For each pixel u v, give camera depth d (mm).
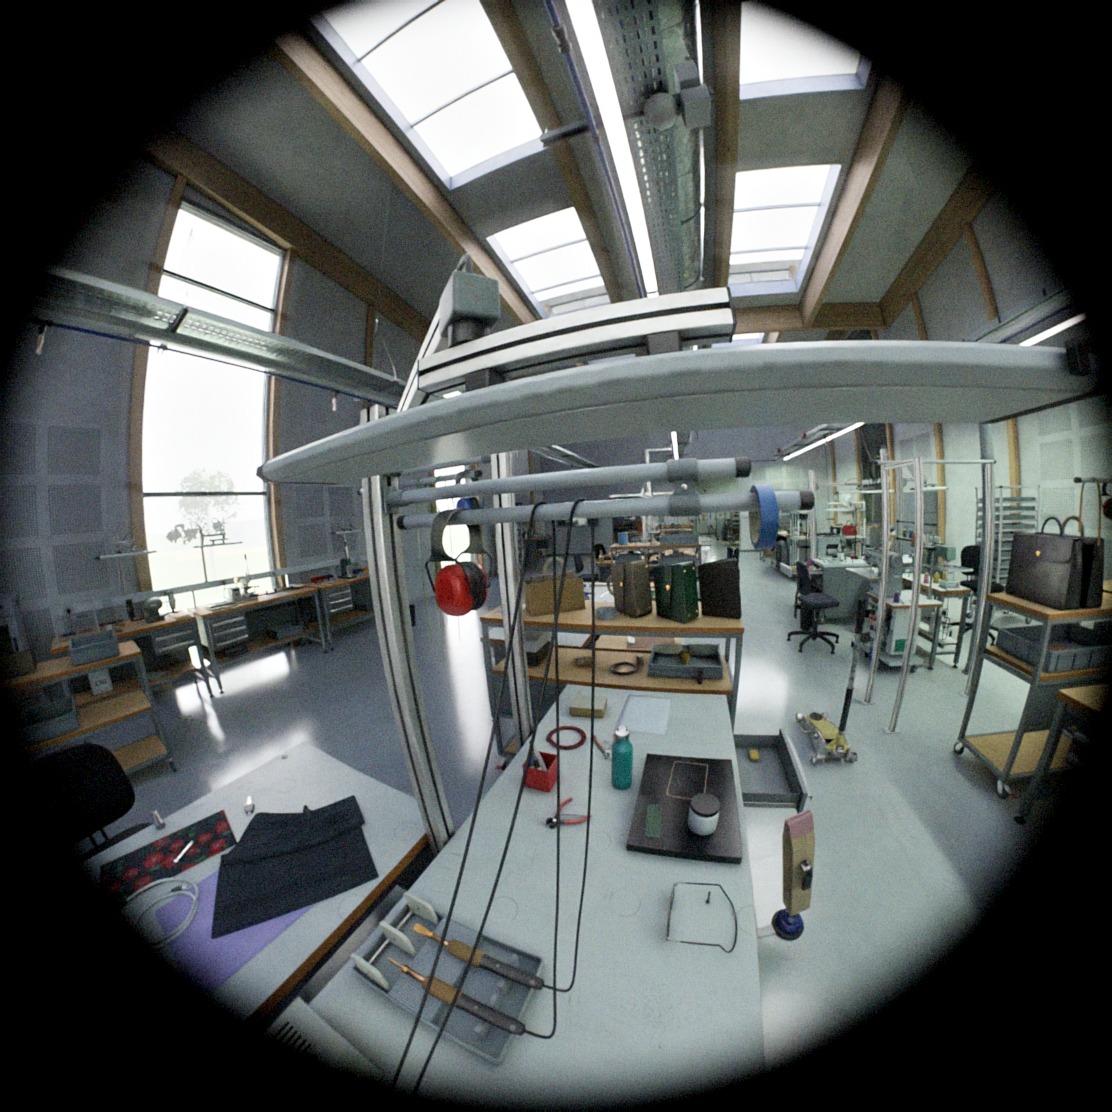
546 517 571
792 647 3368
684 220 1877
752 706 2426
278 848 629
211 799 747
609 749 1160
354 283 4920
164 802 1239
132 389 2263
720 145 2769
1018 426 2614
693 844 680
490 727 2516
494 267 5328
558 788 502
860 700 2128
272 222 3300
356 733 2343
